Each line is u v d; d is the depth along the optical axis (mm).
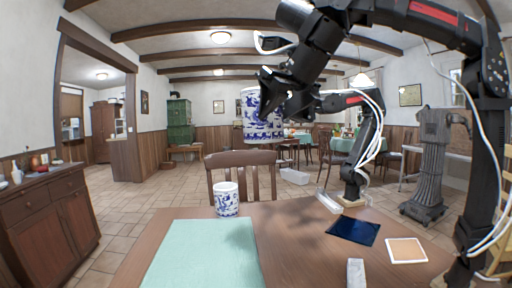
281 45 295
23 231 439
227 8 1956
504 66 69
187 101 5357
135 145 3089
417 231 1253
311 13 222
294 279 314
